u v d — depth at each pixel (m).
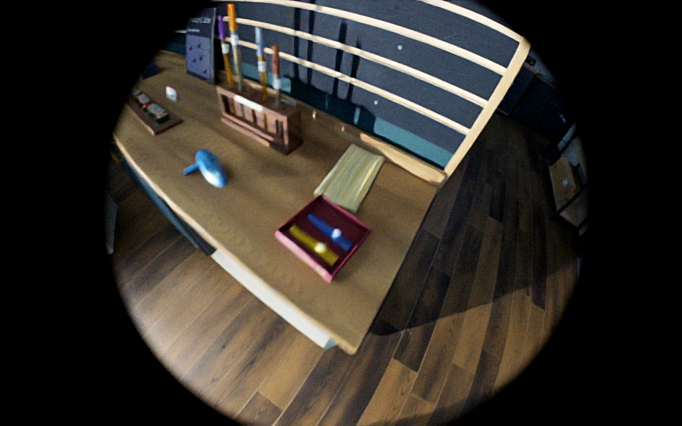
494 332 1.187
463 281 1.380
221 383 0.853
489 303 1.304
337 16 0.474
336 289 0.399
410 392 0.952
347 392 0.924
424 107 0.514
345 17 0.468
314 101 0.707
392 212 0.536
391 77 0.510
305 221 0.473
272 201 0.500
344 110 0.668
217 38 0.716
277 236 0.442
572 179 1.925
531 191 2.155
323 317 0.365
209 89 0.785
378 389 0.948
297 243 0.438
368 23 0.453
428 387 0.973
